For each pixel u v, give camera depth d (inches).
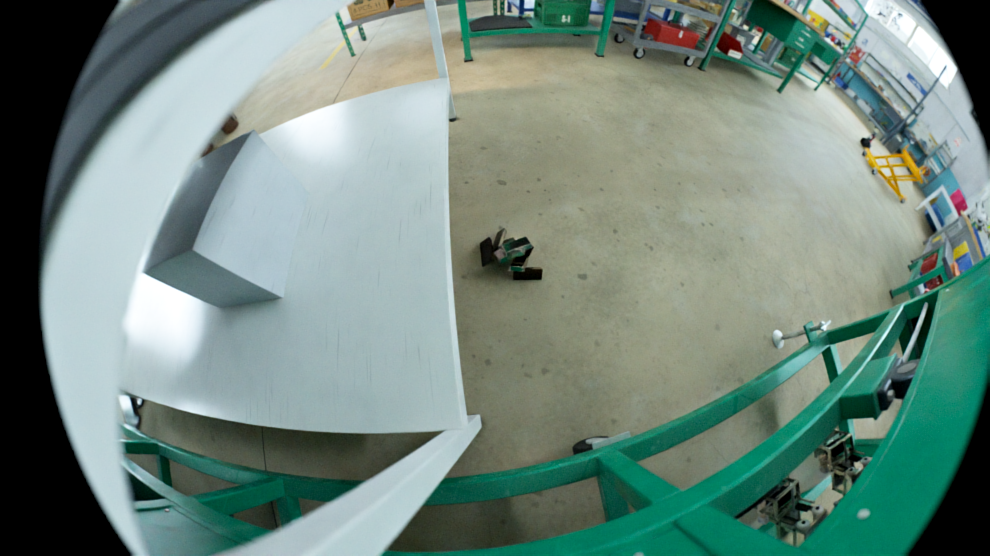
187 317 17.19
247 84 2.55
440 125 28.40
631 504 10.44
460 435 14.39
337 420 15.16
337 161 26.26
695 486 8.19
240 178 14.14
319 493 14.06
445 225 22.26
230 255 13.25
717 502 6.72
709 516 5.84
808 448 7.03
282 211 19.68
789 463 6.91
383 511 4.67
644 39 53.06
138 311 16.32
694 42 53.75
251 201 15.56
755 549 3.30
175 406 12.66
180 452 11.94
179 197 12.06
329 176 25.21
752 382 19.00
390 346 17.78
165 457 11.26
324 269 20.28
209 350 16.07
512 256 28.45
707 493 7.27
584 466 16.37
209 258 11.23
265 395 15.21
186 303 17.89
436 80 33.83
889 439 2.78
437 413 15.96
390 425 15.39
